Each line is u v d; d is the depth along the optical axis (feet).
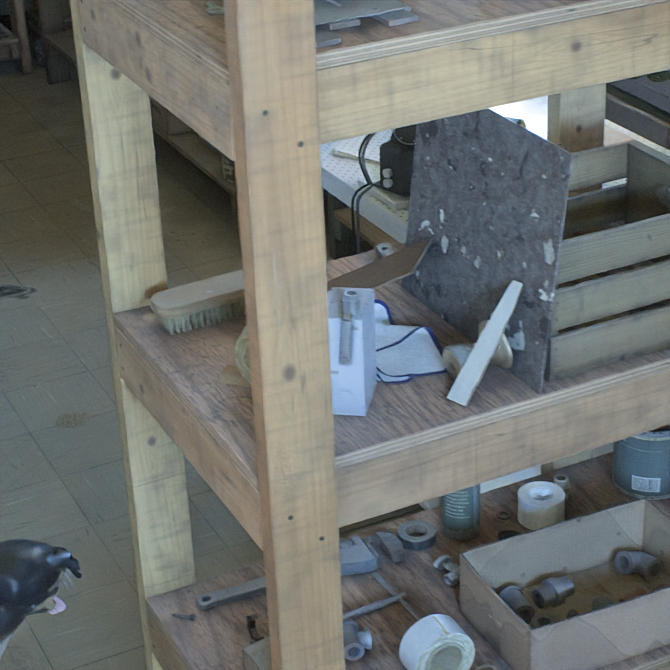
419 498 7.076
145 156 7.788
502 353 7.261
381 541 9.056
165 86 6.534
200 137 16.957
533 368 7.174
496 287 7.367
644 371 7.367
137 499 8.538
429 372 7.366
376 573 8.867
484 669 8.130
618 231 7.073
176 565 8.817
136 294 8.059
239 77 5.791
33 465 12.771
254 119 5.861
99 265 16.005
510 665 8.152
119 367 8.184
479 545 9.111
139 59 6.748
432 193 7.779
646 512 8.816
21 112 20.052
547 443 7.279
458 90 6.343
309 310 6.288
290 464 6.539
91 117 7.592
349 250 15.874
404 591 8.766
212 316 7.892
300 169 6.025
